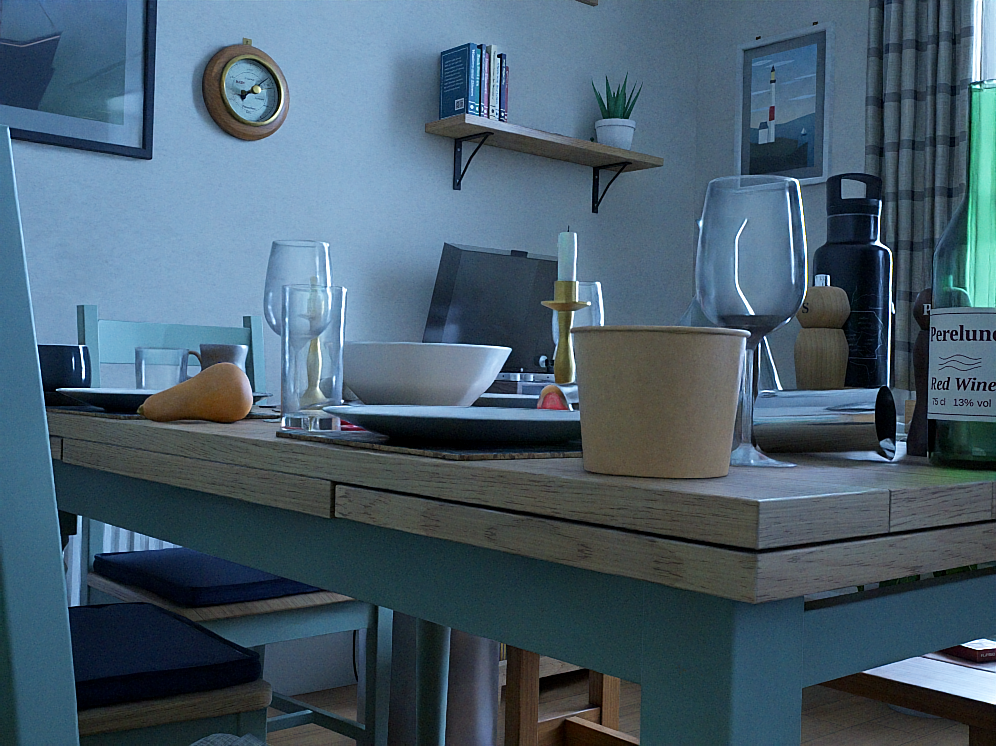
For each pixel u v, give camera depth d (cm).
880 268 106.7
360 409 103.1
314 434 97.8
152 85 257.4
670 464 68.6
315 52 288.1
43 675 53.6
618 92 349.1
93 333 201.7
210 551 120.4
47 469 53.6
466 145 321.0
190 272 266.4
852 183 341.0
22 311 52.6
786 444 94.4
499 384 281.7
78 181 248.8
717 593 59.3
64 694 54.4
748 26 372.0
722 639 65.7
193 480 106.4
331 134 291.5
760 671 66.8
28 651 53.0
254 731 126.3
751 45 368.2
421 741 206.9
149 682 121.2
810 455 96.0
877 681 141.6
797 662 69.2
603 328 69.2
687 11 383.9
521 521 71.2
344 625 189.8
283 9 281.8
